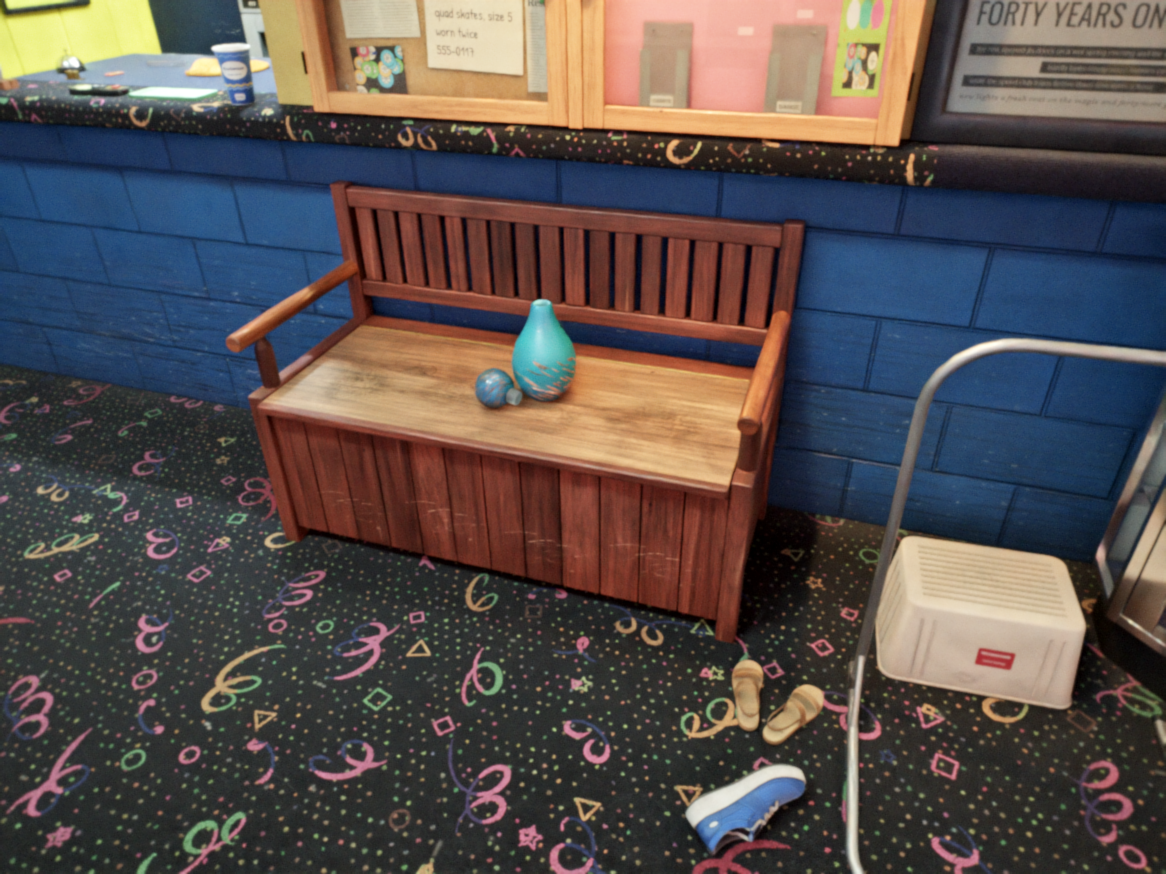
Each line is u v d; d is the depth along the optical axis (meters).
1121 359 1.271
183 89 2.276
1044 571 1.816
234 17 4.277
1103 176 1.544
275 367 2.050
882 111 1.613
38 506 2.430
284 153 2.289
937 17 1.556
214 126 2.130
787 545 2.222
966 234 1.822
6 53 2.549
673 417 1.917
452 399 2.006
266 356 2.017
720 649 1.918
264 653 1.933
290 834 1.553
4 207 2.756
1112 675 1.833
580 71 1.761
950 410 2.045
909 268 1.900
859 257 1.924
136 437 2.740
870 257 1.916
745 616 2.005
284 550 2.243
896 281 1.925
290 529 2.251
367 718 1.772
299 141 2.083
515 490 1.920
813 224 1.919
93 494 2.475
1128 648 1.818
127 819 1.585
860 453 2.189
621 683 1.840
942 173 1.631
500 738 1.724
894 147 1.656
